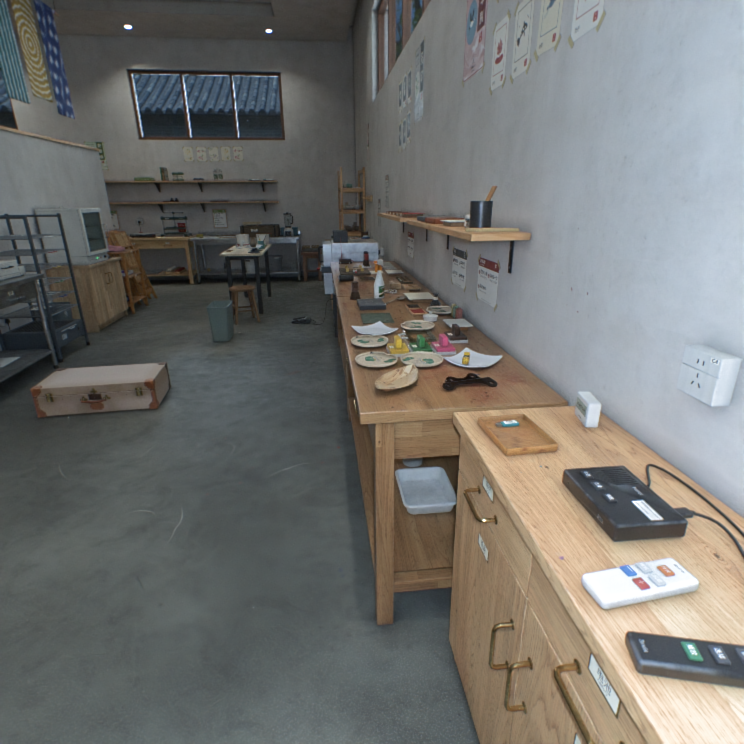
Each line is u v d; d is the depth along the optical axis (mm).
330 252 4687
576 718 613
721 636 593
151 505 2265
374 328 2137
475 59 2032
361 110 6983
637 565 673
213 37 7428
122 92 7691
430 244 3007
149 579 1824
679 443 952
